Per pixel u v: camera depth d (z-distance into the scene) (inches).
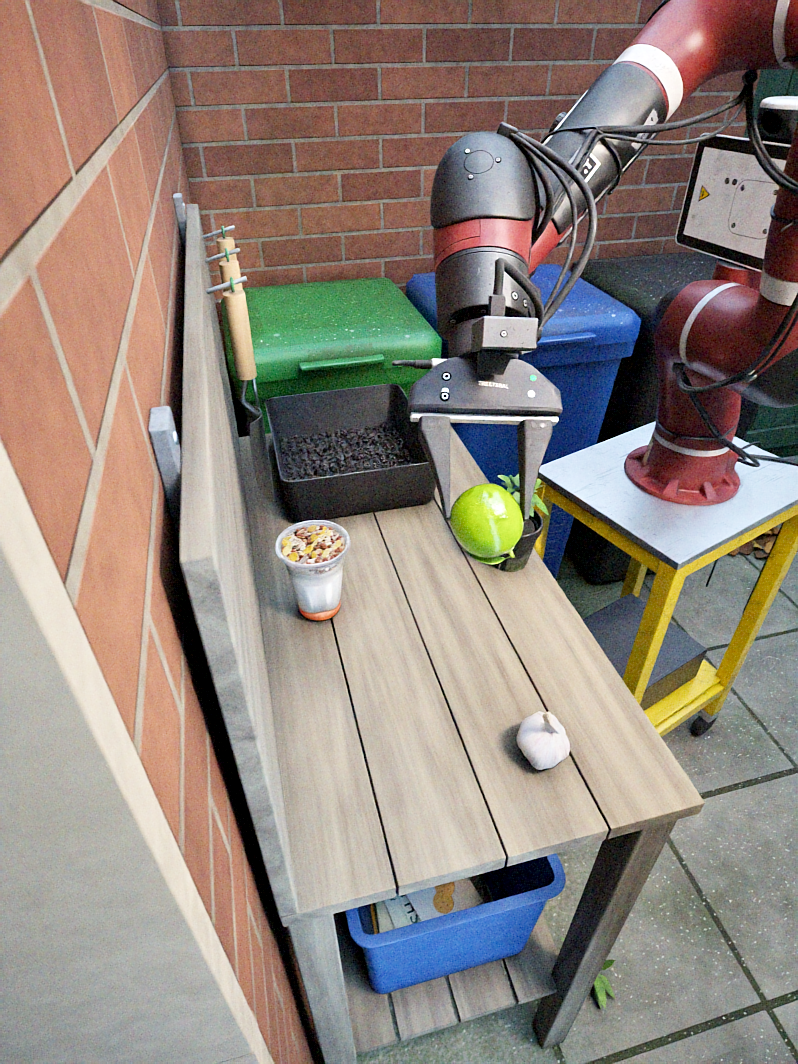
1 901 8.88
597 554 81.41
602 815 25.68
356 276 72.09
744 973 49.81
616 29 63.92
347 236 69.33
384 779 26.87
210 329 28.33
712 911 53.42
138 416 13.50
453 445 48.68
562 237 28.43
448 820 25.43
